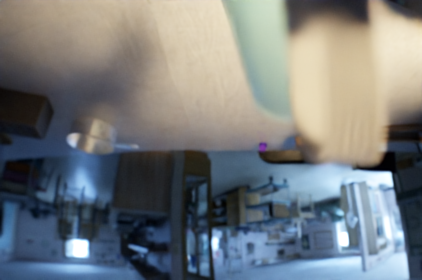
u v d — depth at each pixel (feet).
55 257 15.679
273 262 25.713
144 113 2.095
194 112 2.248
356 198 16.617
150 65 1.476
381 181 18.229
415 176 11.336
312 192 19.740
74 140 2.025
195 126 2.532
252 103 2.233
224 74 1.753
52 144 2.239
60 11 0.743
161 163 7.360
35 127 1.274
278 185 13.535
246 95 2.087
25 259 12.756
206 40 1.365
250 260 24.274
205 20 1.196
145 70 1.514
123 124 2.212
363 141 0.177
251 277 17.513
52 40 0.902
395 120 2.802
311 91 0.221
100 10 0.876
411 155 10.102
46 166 7.812
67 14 0.787
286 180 14.019
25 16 0.629
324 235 27.596
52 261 15.243
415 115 2.672
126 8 0.939
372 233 15.678
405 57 1.630
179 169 7.798
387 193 22.627
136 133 2.467
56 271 12.079
